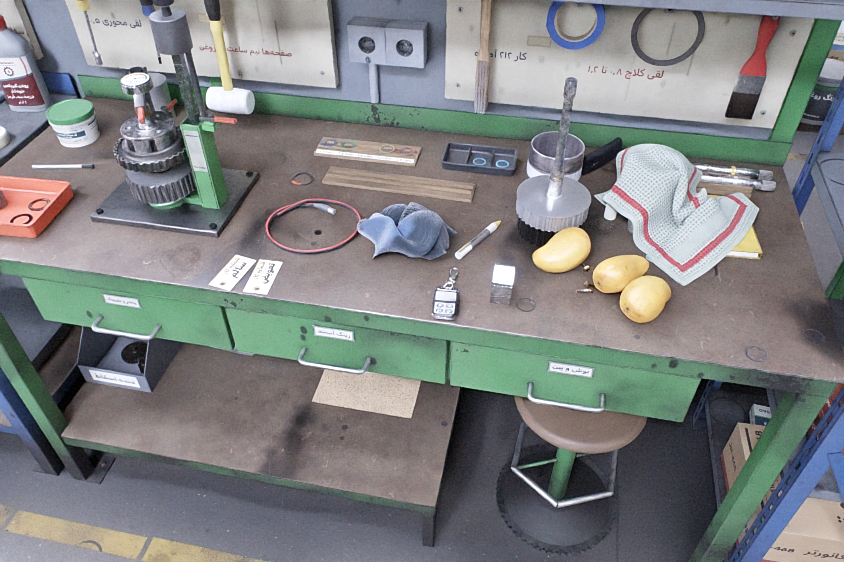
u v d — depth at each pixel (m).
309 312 1.249
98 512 1.875
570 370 1.211
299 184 1.485
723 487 1.747
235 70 1.627
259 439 1.785
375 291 1.235
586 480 1.911
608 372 1.195
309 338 1.306
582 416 1.521
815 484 1.290
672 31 1.358
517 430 2.060
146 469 1.974
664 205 1.331
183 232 1.362
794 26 1.305
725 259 1.290
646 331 1.156
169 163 1.315
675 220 1.330
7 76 1.668
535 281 1.250
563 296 1.220
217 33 1.499
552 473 1.808
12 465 1.988
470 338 1.205
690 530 1.821
